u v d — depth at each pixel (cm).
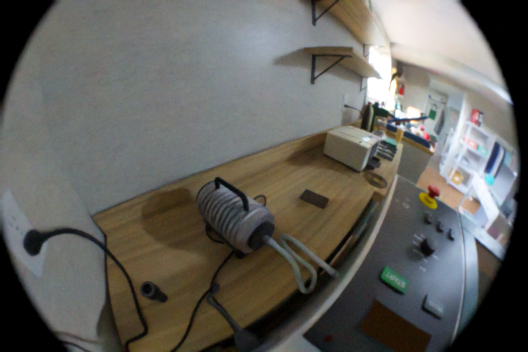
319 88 61.7
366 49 78.7
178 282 21.8
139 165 31.5
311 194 43.8
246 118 46.1
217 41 29.7
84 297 8.6
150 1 14.7
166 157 35.6
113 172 27.3
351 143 51.7
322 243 29.9
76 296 6.9
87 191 23.2
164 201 36.0
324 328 9.1
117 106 22.8
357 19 41.6
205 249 29.0
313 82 56.5
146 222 33.4
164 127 32.3
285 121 57.2
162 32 21.1
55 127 13.1
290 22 37.5
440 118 245.7
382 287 11.3
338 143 56.6
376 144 51.1
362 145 48.4
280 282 23.2
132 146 28.7
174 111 32.2
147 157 32.3
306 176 52.0
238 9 27.2
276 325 26.4
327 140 60.6
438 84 173.5
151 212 34.5
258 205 27.6
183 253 27.6
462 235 11.1
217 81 35.3
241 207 25.8
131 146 28.6
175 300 18.6
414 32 63.9
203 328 15.1
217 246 29.9
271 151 53.7
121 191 30.2
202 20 24.5
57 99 11.4
